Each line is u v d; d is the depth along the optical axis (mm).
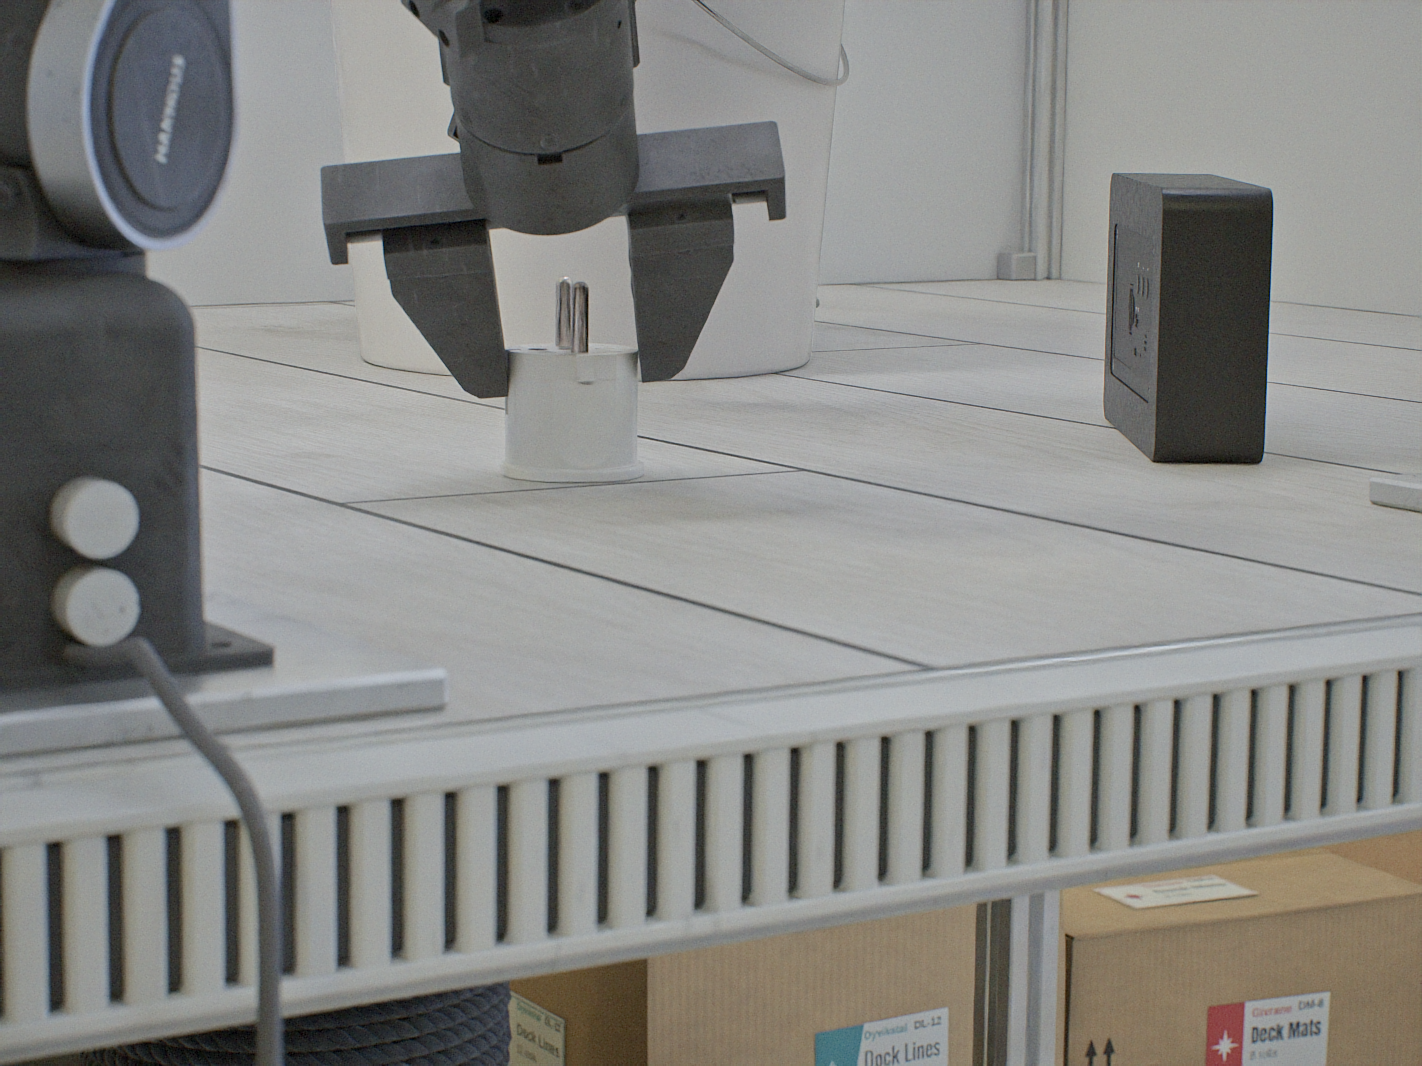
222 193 729
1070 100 2115
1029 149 2124
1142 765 781
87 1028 635
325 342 1613
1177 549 970
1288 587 903
